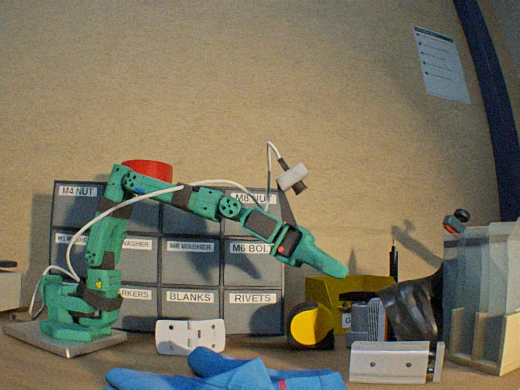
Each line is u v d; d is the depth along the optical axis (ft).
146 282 1.891
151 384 0.874
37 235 2.491
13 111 2.629
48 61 2.777
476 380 0.890
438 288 1.389
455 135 3.356
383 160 3.131
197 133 2.890
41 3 2.873
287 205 1.318
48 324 1.273
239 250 1.982
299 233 1.346
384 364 1.055
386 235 2.999
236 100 3.002
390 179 3.108
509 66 3.837
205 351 1.162
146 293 1.847
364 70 3.294
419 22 3.610
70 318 1.379
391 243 2.993
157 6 3.069
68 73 2.792
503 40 3.946
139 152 2.779
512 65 3.862
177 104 2.909
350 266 2.891
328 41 3.292
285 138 3.008
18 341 1.169
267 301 1.952
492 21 3.991
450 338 1.197
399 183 3.117
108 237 1.414
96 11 2.956
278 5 3.288
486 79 3.364
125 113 2.818
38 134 2.644
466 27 3.592
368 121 3.183
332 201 2.972
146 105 2.862
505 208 3.119
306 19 3.306
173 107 2.898
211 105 2.956
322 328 1.607
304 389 1.019
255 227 1.331
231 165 2.886
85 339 1.278
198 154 2.858
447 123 3.365
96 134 2.741
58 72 2.776
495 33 3.934
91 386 0.908
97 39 2.901
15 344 1.115
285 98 3.082
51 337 1.225
